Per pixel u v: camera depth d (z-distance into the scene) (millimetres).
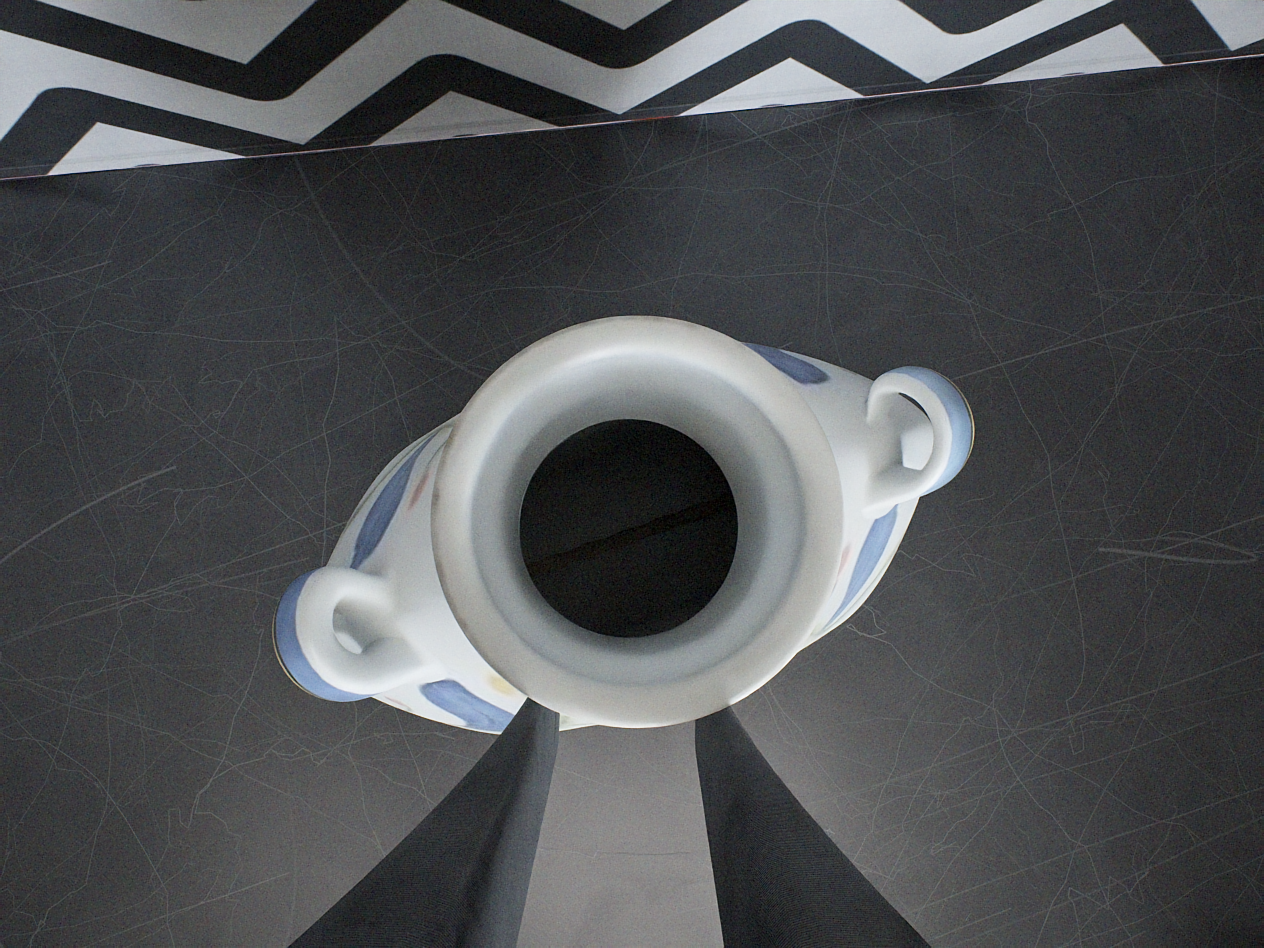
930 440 244
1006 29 352
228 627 363
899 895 361
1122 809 367
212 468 369
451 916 84
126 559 365
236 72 320
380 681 199
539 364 150
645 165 386
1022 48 368
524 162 385
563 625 176
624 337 151
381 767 360
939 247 387
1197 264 390
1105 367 384
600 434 260
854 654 370
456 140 385
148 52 304
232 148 373
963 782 366
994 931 361
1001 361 383
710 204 386
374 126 368
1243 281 389
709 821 141
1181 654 374
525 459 172
